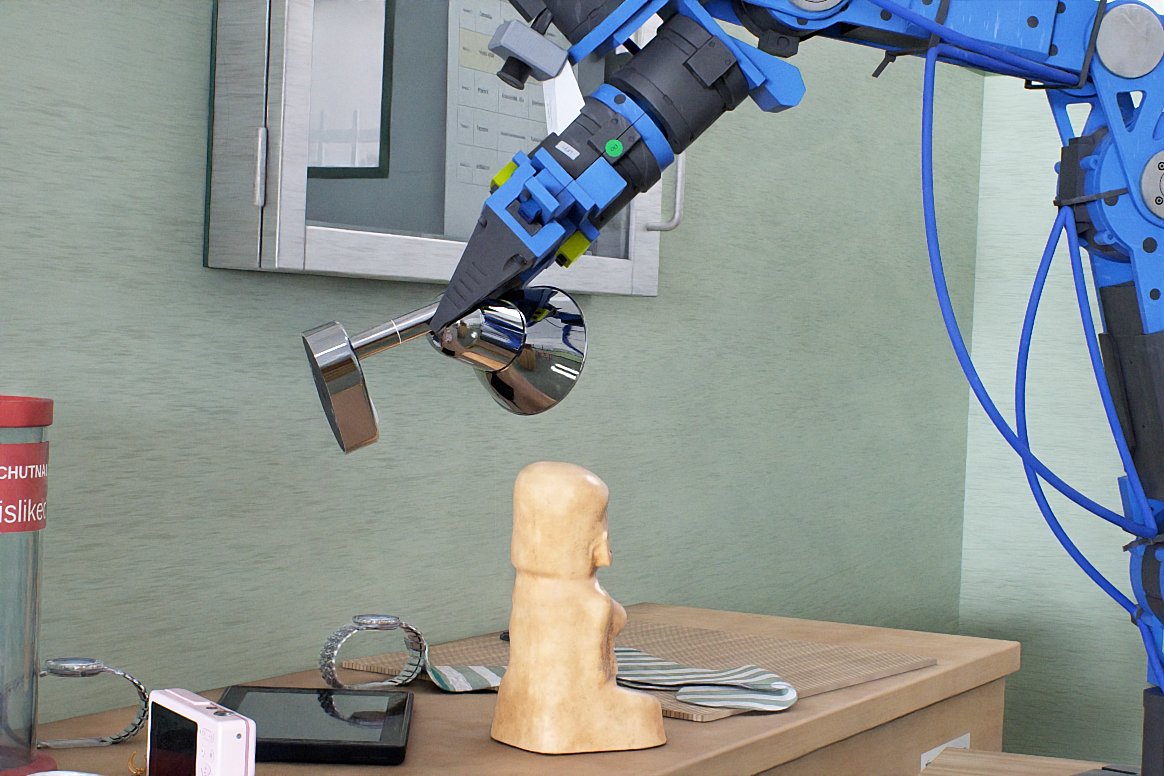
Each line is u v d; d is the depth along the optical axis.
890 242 2.607
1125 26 1.231
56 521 1.342
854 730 1.544
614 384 1.992
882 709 1.593
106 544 1.384
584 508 1.302
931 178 1.169
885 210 2.587
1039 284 1.253
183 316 1.441
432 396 1.718
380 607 1.667
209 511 1.476
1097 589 2.822
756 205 2.254
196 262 1.450
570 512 1.299
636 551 2.049
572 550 1.303
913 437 2.713
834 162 2.438
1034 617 2.860
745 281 2.239
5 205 1.290
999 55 1.169
